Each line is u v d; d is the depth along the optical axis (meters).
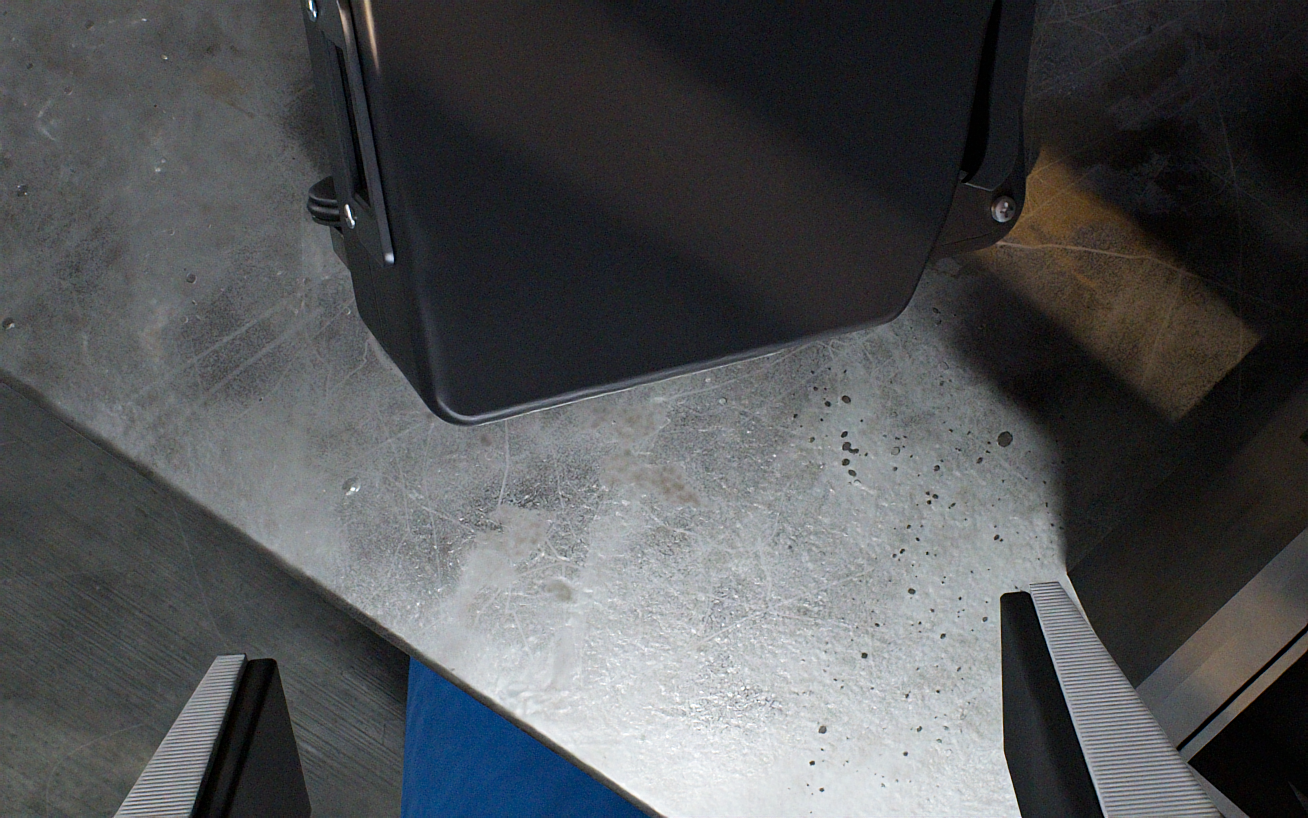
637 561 0.349
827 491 0.349
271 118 0.313
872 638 0.361
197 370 0.326
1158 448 0.355
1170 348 0.348
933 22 0.266
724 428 0.342
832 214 0.270
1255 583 0.289
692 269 0.265
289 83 0.312
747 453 0.345
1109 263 0.341
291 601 1.277
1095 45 0.326
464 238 0.252
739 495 0.347
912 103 0.269
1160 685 0.292
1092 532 0.359
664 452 0.343
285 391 0.330
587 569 0.349
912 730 0.369
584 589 0.350
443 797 0.972
